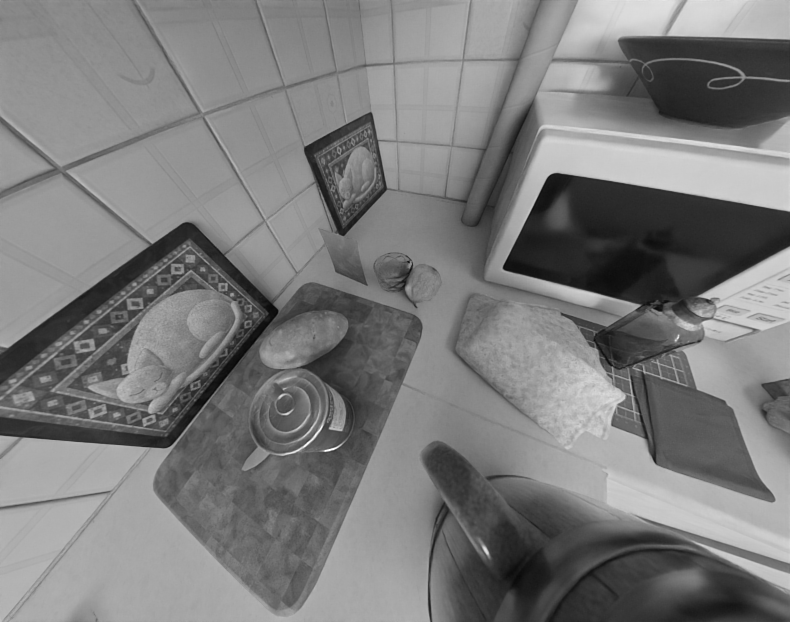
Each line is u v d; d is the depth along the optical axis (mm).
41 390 173
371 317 353
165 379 266
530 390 266
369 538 221
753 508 196
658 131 193
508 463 251
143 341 237
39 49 127
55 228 162
